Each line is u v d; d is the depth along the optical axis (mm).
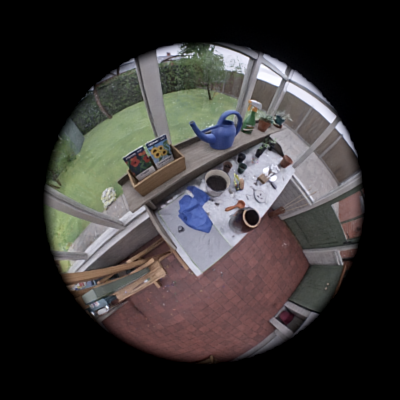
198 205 681
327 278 661
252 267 1335
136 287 530
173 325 892
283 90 462
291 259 1366
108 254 782
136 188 300
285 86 414
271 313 971
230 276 1282
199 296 1147
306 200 992
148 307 984
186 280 1234
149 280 578
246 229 490
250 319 960
